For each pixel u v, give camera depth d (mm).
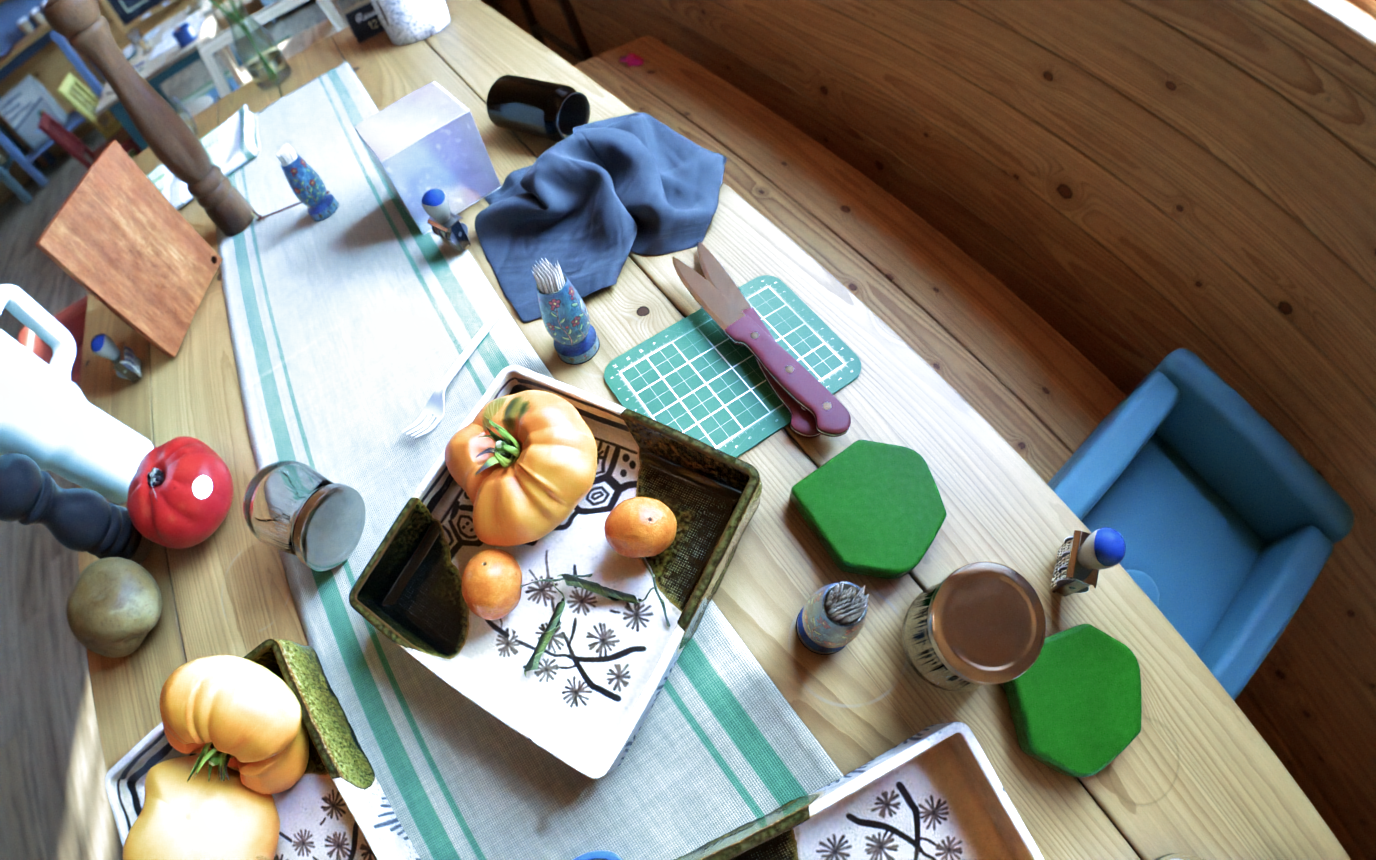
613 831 322
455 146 541
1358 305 453
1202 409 537
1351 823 663
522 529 353
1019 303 842
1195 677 321
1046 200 802
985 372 790
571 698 350
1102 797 297
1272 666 773
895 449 404
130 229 480
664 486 413
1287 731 777
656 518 359
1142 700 321
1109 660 319
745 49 1212
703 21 1270
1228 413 514
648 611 373
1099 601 357
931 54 820
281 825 315
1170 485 583
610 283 518
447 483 411
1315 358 531
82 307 857
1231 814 273
